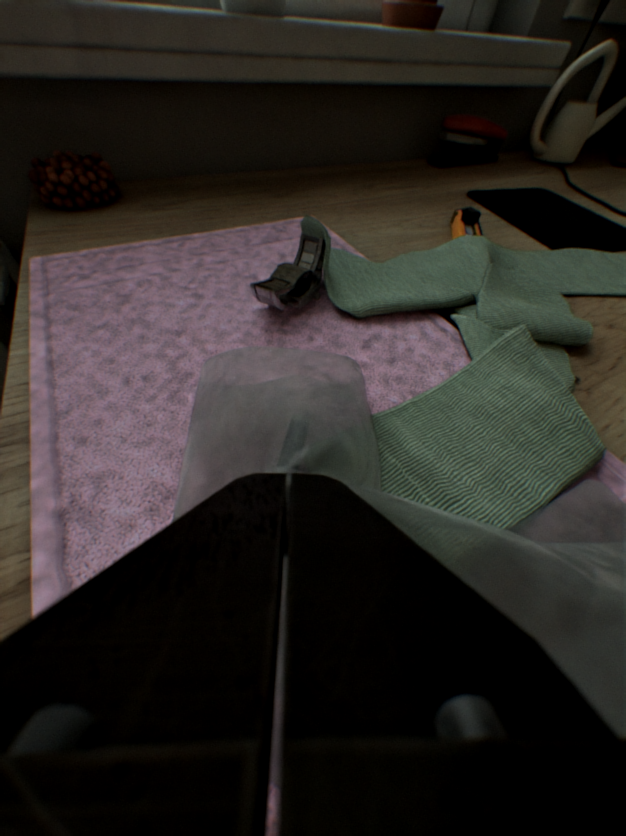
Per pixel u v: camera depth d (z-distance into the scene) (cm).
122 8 27.7
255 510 7.0
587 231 36.7
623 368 22.3
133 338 20.5
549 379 17.9
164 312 22.4
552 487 15.2
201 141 40.8
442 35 38.8
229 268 26.7
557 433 16.4
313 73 36.3
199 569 5.0
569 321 22.6
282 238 30.8
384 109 47.0
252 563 5.2
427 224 36.1
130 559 5.2
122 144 37.9
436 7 37.4
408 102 47.7
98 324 21.2
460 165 51.5
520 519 14.1
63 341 20.0
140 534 13.1
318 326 22.5
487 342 20.7
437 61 40.6
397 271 26.9
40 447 15.3
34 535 12.8
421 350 21.5
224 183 40.5
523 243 34.4
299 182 42.4
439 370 20.4
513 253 31.7
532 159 57.5
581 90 58.6
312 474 9.4
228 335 21.3
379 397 18.6
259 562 5.2
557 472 15.7
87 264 25.8
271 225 32.5
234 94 38.8
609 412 19.5
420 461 15.2
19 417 16.8
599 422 19.0
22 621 11.4
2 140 33.8
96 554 12.5
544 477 15.5
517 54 44.0
